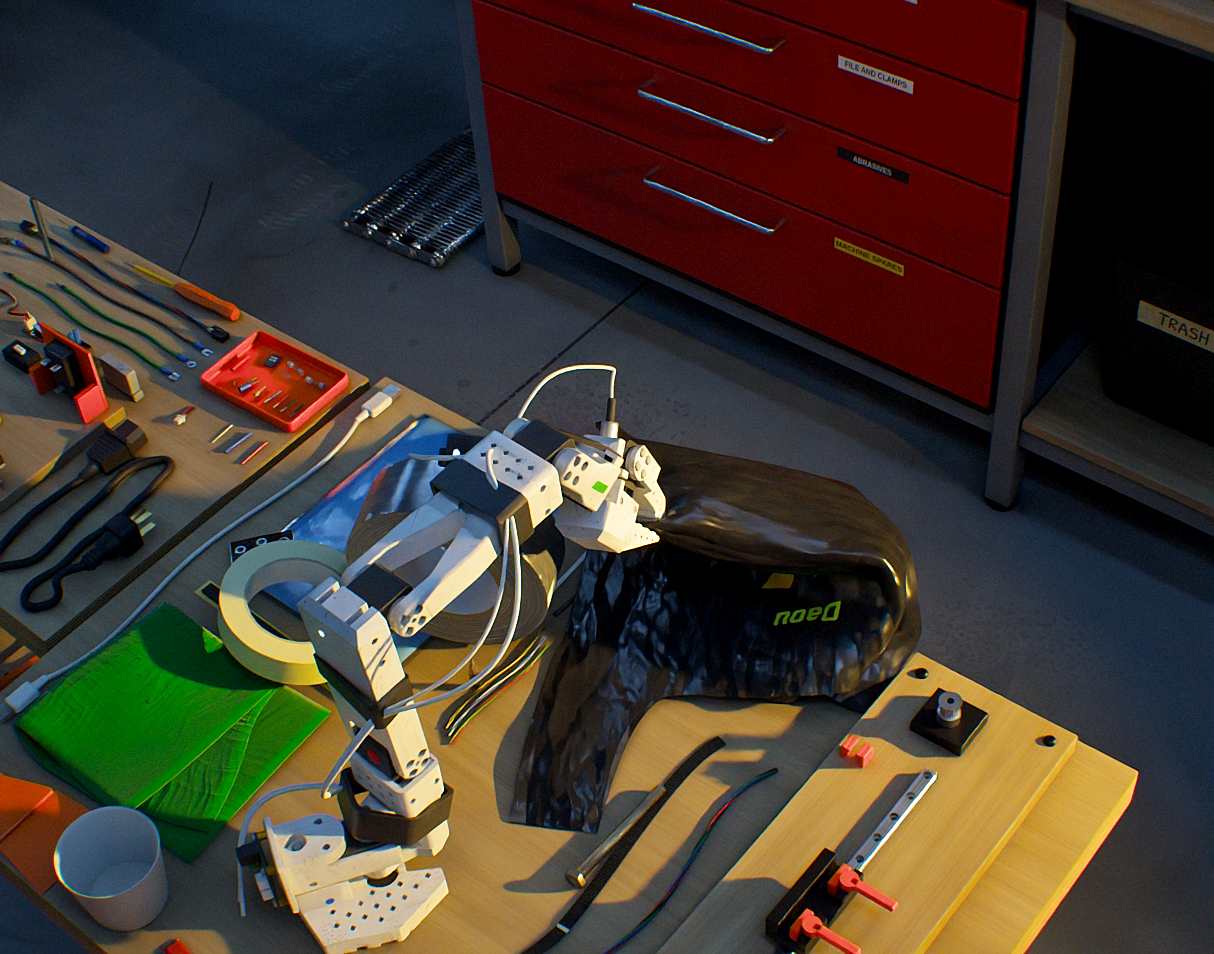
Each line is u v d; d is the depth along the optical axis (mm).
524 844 1175
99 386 1472
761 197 2482
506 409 2781
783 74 2315
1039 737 1189
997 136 2147
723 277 2637
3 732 1262
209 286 3049
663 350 2859
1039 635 2400
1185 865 2123
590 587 1330
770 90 2347
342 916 1124
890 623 1220
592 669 1275
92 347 1569
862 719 1210
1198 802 2188
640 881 1149
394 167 3266
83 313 1604
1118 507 2559
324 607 988
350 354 2897
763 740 1225
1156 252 2448
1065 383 2477
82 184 3301
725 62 2369
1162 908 2082
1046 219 2202
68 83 3571
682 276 2708
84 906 1121
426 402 1490
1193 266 2538
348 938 1112
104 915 1118
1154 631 2391
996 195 2205
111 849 1165
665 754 1221
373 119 3385
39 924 2153
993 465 2521
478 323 2933
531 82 2649
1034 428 2423
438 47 3561
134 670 1255
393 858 1113
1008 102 2105
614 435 1139
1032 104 2098
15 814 1201
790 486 1258
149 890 1118
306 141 3348
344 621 980
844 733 1225
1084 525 2538
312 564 1312
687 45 2395
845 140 2315
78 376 1476
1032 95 2090
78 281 1639
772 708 1244
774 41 2289
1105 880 2118
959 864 1122
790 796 1190
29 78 3599
